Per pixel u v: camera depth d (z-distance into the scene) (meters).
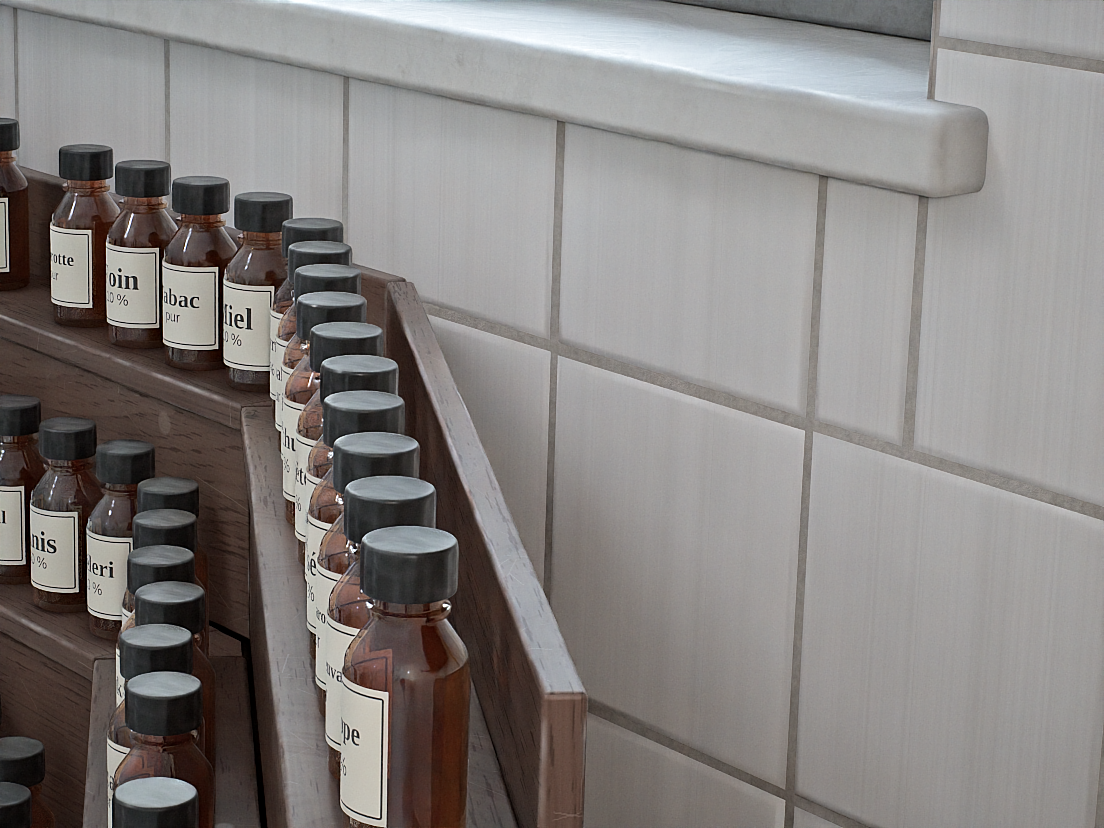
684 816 1.120
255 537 0.984
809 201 1.016
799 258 1.024
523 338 1.161
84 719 1.180
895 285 0.989
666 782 1.126
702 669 1.099
